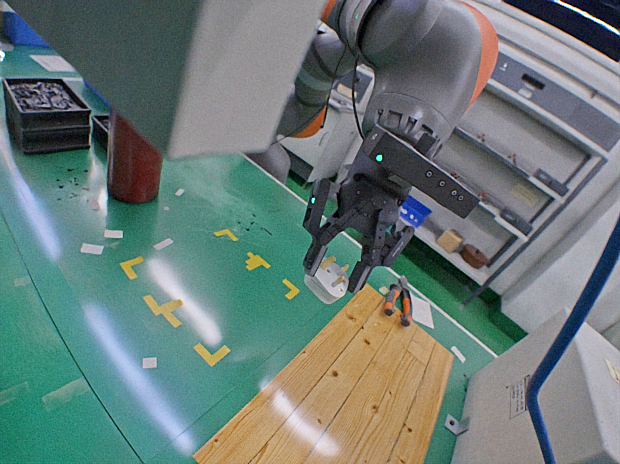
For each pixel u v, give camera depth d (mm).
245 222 670
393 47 265
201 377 369
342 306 586
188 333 410
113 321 373
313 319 529
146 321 395
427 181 247
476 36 256
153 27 56
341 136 2593
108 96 76
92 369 316
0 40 941
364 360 499
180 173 715
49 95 569
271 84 76
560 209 1709
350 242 791
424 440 417
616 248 105
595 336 389
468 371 582
